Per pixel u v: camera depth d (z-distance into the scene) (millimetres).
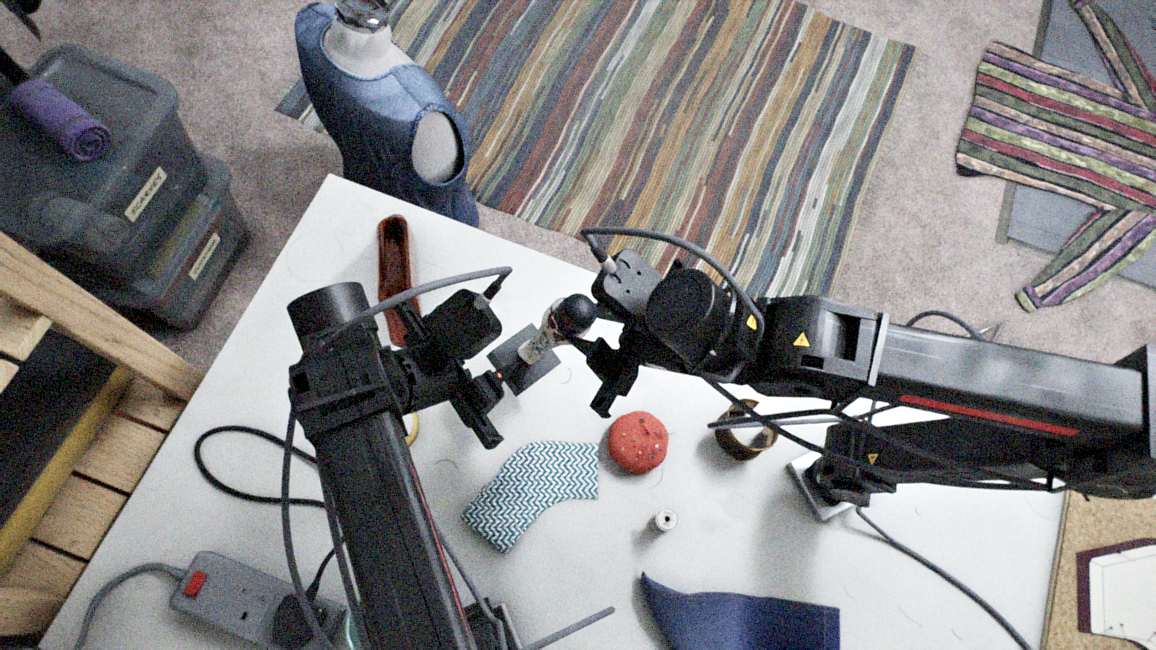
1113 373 530
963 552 913
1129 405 520
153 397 961
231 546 857
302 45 1353
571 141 1973
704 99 2052
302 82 1979
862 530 913
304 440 905
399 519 460
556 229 1875
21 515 861
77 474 1050
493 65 2044
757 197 1950
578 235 1873
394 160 1410
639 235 536
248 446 898
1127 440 526
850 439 802
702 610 825
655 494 911
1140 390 524
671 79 2069
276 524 869
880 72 2128
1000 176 2021
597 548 884
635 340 662
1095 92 2148
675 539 894
